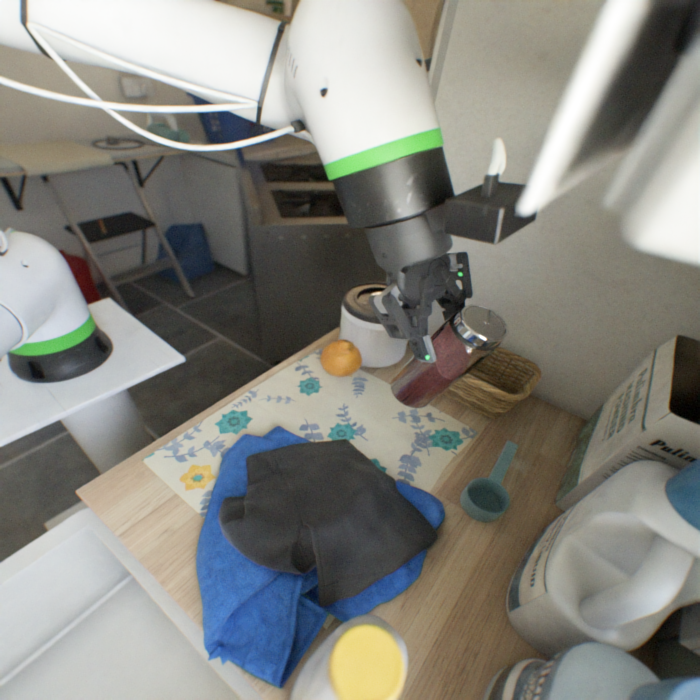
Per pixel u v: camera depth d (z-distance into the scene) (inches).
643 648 16.14
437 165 12.69
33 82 66.95
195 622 15.64
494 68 18.71
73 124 74.20
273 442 21.75
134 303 89.17
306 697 9.48
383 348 27.25
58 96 13.70
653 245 4.61
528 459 23.20
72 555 19.96
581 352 23.94
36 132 70.72
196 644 16.26
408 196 12.60
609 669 9.60
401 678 8.04
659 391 16.62
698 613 13.55
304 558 15.99
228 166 81.42
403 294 15.02
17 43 14.36
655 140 4.38
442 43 19.40
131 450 34.83
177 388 69.66
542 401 27.18
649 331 21.01
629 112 7.12
